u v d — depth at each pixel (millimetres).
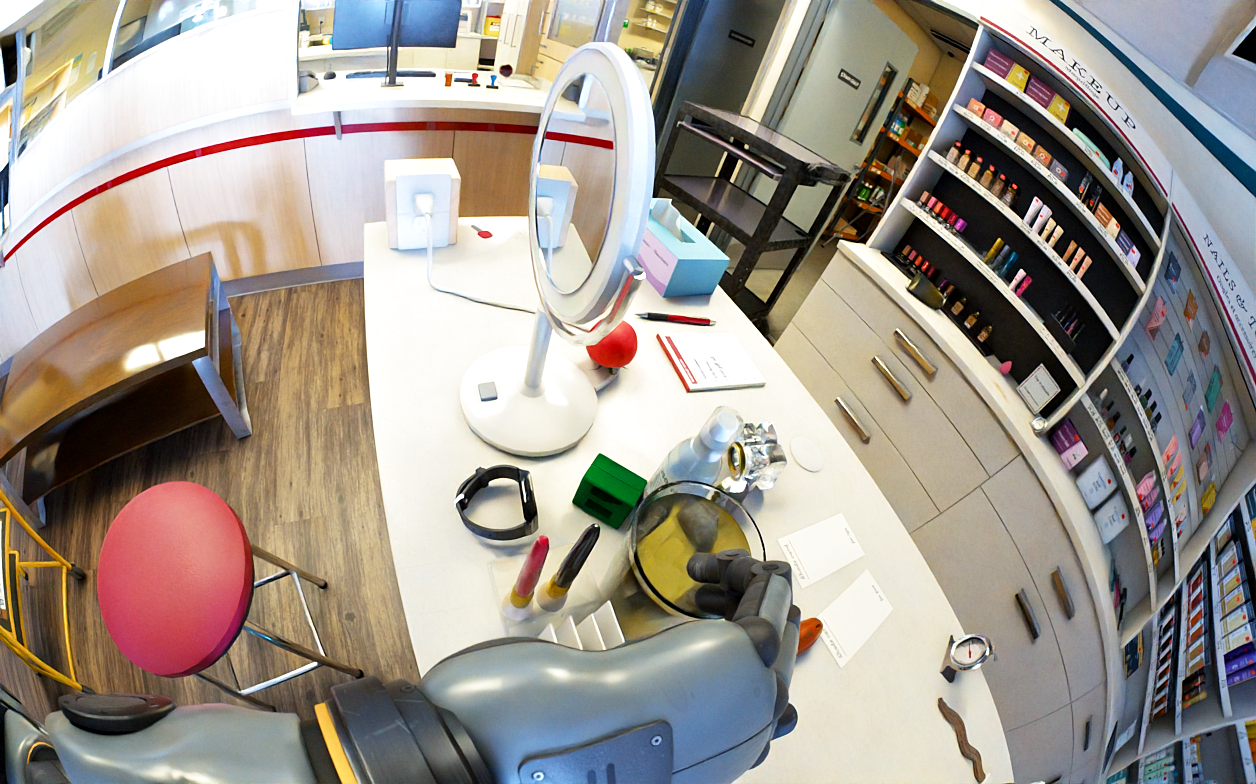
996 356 1211
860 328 1414
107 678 562
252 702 679
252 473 1185
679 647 103
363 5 1073
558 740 81
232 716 58
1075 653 598
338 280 1876
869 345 1391
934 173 1216
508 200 1928
